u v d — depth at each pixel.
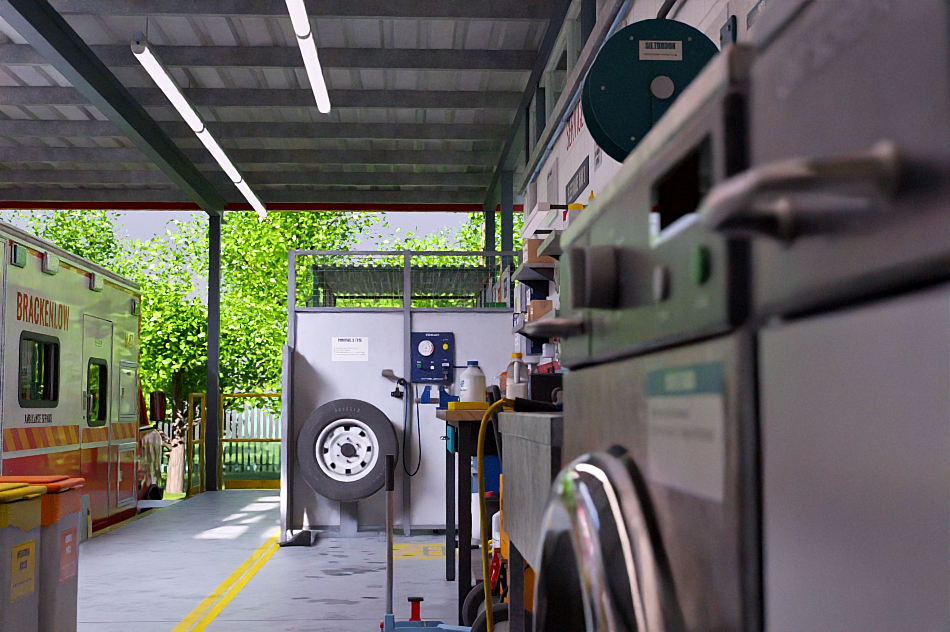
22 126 10.533
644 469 0.833
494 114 10.411
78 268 8.835
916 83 0.377
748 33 2.970
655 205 0.774
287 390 8.157
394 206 14.315
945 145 0.356
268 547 7.846
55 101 9.444
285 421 8.139
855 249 0.428
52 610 3.508
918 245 0.375
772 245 0.527
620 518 0.798
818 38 0.468
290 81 9.436
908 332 0.392
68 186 13.731
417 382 8.573
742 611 0.591
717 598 0.635
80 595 5.858
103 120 10.583
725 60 0.615
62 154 11.652
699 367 0.673
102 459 9.533
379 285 12.355
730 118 0.609
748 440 0.596
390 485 4.339
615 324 0.927
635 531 0.786
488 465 6.548
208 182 12.703
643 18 4.344
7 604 3.178
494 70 8.541
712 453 0.644
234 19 7.948
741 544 0.593
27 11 6.847
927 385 0.378
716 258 0.623
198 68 8.970
